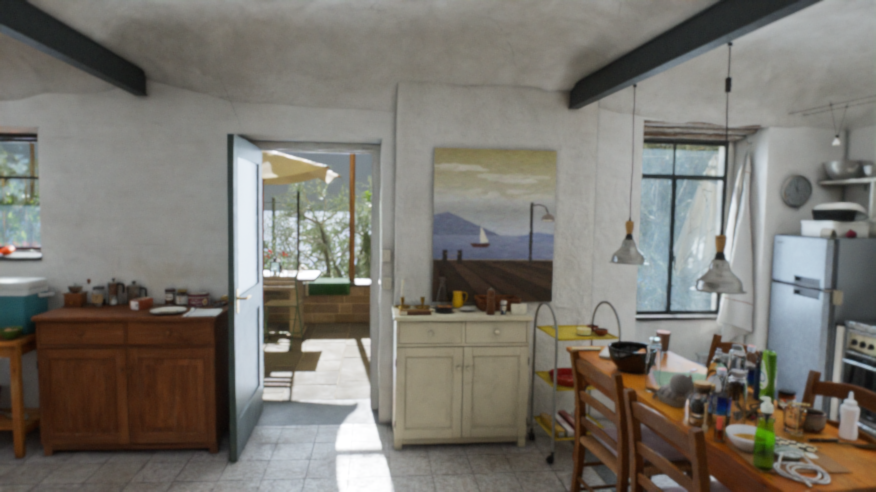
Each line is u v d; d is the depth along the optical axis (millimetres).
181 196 3763
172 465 3303
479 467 3366
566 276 4013
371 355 4292
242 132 3776
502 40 3477
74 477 3118
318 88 3775
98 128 3675
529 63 3689
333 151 4195
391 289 3959
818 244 3721
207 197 3782
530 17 3125
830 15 3118
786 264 4045
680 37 2559
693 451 1738
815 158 4226
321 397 4565
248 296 3389
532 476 3259
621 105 4023
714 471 1947
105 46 3148
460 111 3849
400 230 3871
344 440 3724
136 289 3684
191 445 3459
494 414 3610
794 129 4192
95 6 2737
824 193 4255
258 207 4019
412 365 3530
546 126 3920
